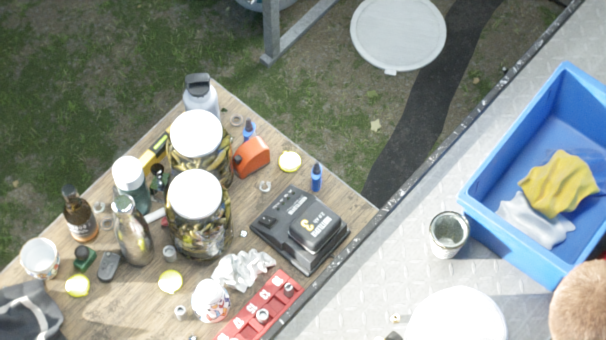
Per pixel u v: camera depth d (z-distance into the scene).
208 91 2.388
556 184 2.243
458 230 2.250
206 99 2.406
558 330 1.940
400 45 3.653
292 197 2.499
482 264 2.279
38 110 3.528
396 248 2.293
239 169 2.523
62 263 2.463
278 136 2.604
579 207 2.331
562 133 2.406
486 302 2.155
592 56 2.496
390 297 2.247
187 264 2.466
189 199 2.284
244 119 2.623
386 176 3.450
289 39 3.627
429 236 2.305
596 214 2.325
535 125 2.370
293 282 2.429
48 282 2.443
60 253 2.473
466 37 3.671
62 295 2.431
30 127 3.489
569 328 1.909
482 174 2.195
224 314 2.402
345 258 2.270
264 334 2.199
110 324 2.404
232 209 2.524
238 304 2.427
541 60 2.490
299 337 2.209
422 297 2.247
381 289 2.254
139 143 2.593
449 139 2.388
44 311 2.410
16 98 3.535
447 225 2.256
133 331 2.398
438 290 2.254
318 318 2.227
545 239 2.279
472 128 2.414
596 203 2.336
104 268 2.441
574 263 2.184
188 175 2.307
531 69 2.480
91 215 2.399
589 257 2.287
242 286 2.436
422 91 3.581
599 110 2.309
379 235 2.305
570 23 2.534
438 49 3.636
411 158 3.478
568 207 2.247
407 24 3.688
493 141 2.401
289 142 2.598
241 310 2.400
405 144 3.498
